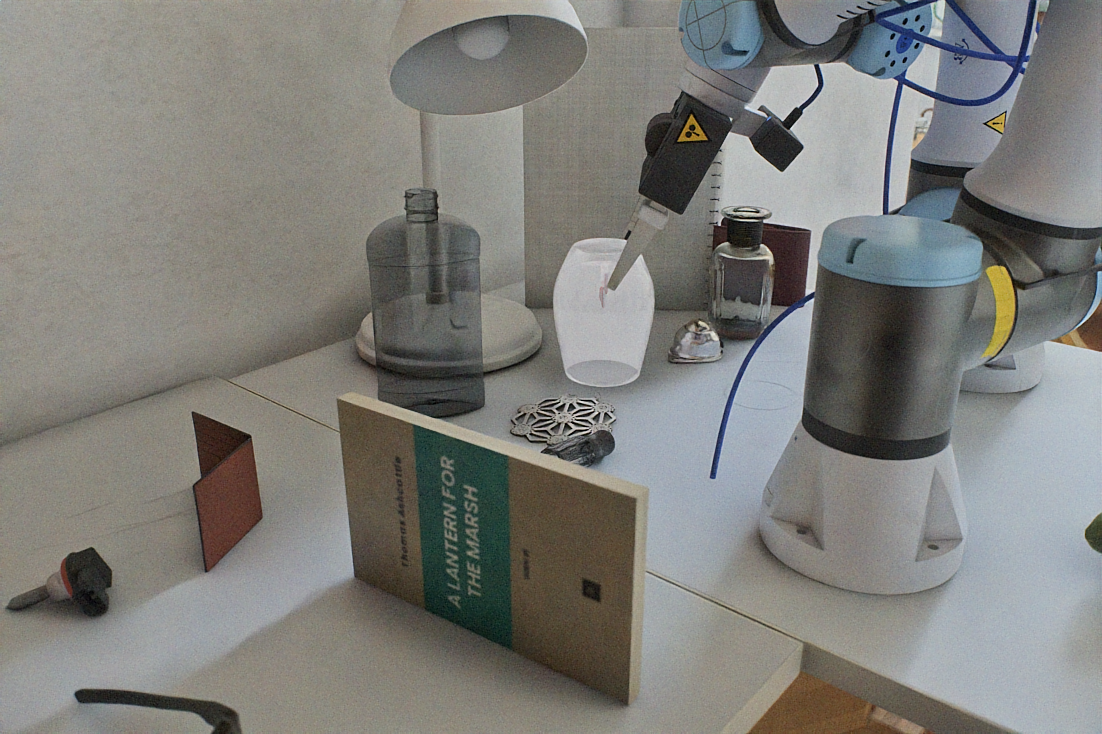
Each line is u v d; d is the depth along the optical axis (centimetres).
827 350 54.4
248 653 50.8
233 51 81.6
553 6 65.9
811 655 51.8
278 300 91.8
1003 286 54.4
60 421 77.9
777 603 54.9
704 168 73.2
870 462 54.5
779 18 57.3
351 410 52.3
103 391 80.2
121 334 80.2
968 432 75.8
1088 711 46.4
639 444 74.0
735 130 76.7
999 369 82.3
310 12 86.5
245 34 82.1
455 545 50.8
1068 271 56.6
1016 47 66.0
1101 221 55.3
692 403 81.2
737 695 47.7
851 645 51.3
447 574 52.0
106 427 76.9
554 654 49.0
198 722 45.9
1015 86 67.1
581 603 46.6
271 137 86.7
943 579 56.4
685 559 59.2
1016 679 48.7
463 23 69.8
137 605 54.7
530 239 102.1
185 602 55.0
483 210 110.8
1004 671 49.2
